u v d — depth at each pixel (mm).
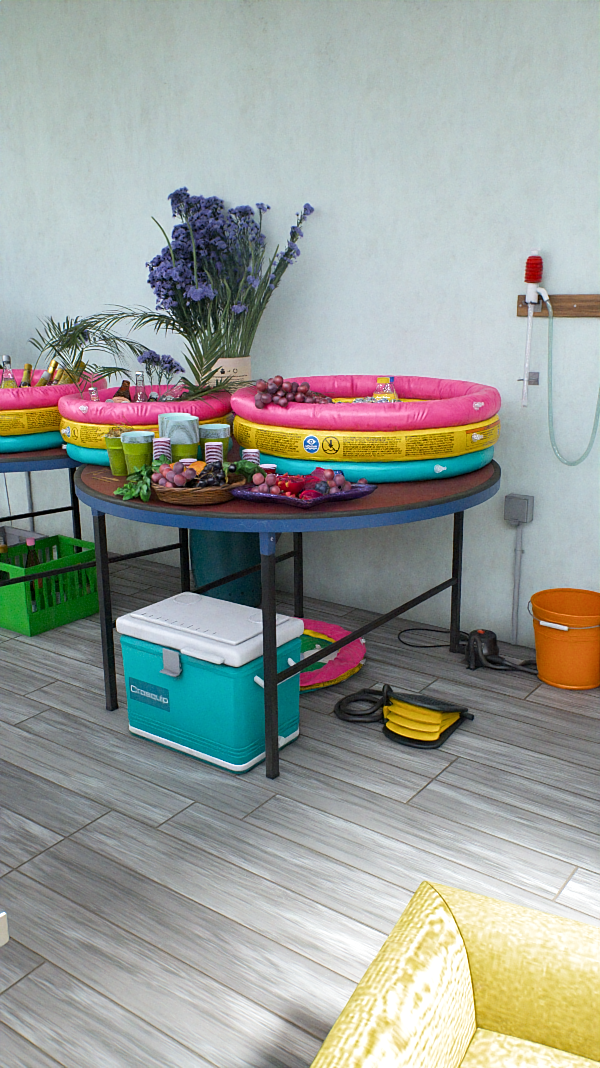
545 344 3119
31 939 1927
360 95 3320
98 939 1923
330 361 3638
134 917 1987
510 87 3007
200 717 2571
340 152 3415
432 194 3240
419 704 2661
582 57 2862
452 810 2367
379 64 3253
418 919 1433
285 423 2651
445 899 1480
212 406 2952
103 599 2833
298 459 2685
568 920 1432
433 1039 1272
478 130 3098
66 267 4397
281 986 1790
